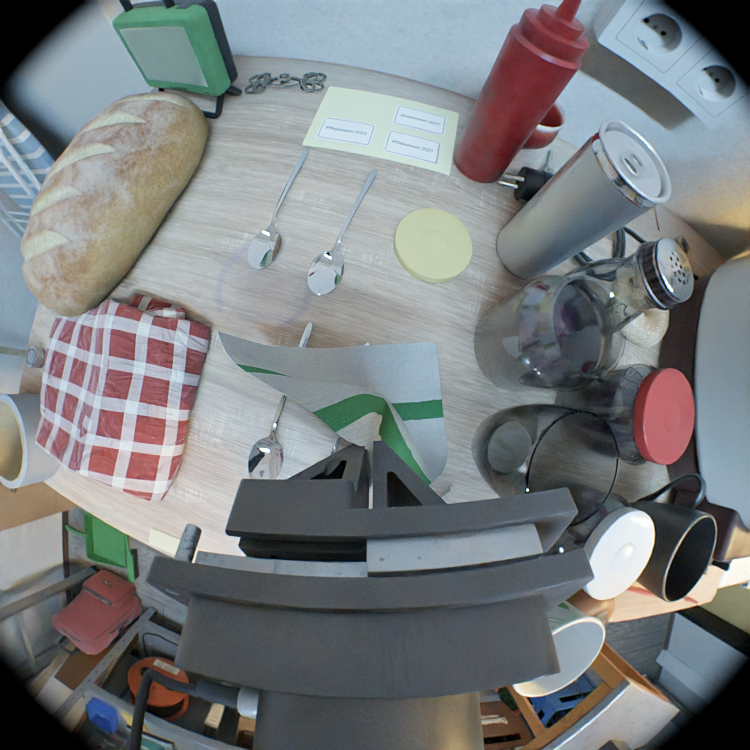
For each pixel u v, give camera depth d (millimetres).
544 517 64
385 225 267
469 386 265
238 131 261
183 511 240
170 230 252
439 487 258
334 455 112
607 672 273
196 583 56
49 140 421
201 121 227
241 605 55
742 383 166
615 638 1149
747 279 173
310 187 264
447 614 53
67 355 209
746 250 268
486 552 62
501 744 695
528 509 66
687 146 202
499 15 170
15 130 255
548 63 126
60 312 206
